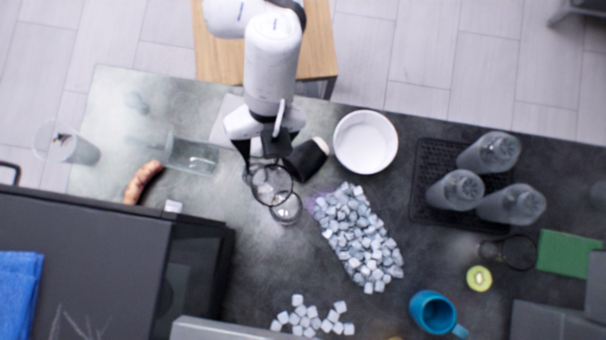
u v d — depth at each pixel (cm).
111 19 206.5
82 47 204.6
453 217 104.2
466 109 200.8
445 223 104.0
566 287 102.3
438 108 200.8
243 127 66.3
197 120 107.6
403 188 105.4
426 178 105.4
